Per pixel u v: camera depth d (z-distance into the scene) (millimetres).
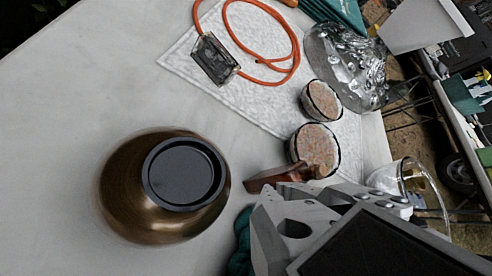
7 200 147
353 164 412
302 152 291
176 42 287
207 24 339
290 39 479
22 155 161
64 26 217
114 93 218
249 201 254
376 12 5378
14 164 157
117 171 119
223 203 150
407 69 4637
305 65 468
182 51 286
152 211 115
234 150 273
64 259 151
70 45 213
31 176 159
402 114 3104
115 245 170
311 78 459
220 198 144
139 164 121
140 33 266
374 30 2830
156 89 246
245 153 281
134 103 225
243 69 343
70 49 211
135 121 218
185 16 324
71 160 176
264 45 407
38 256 145
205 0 368
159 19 292
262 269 66
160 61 260
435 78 1680
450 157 2809
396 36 429
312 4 587
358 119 507
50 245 150
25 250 143
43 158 167
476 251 2560
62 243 154
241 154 276
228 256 215
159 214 117
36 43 197
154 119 230
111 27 247
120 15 260
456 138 1339
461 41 3299
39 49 196
